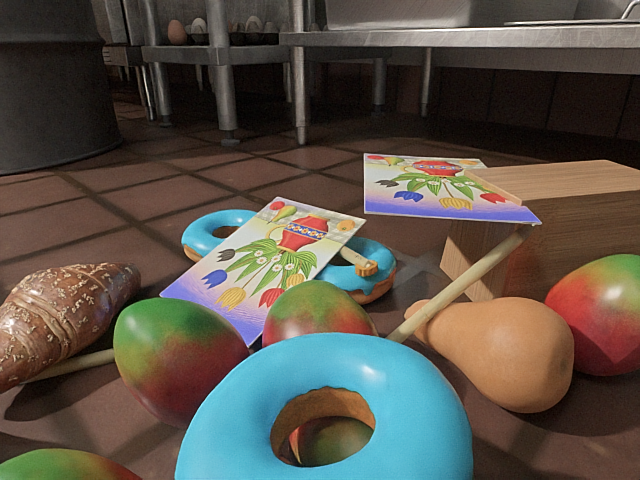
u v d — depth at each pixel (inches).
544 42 20.05
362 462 4.60
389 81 53.28
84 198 23.90
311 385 6.17
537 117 42.36
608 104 37.82
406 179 13.36
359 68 55.92
